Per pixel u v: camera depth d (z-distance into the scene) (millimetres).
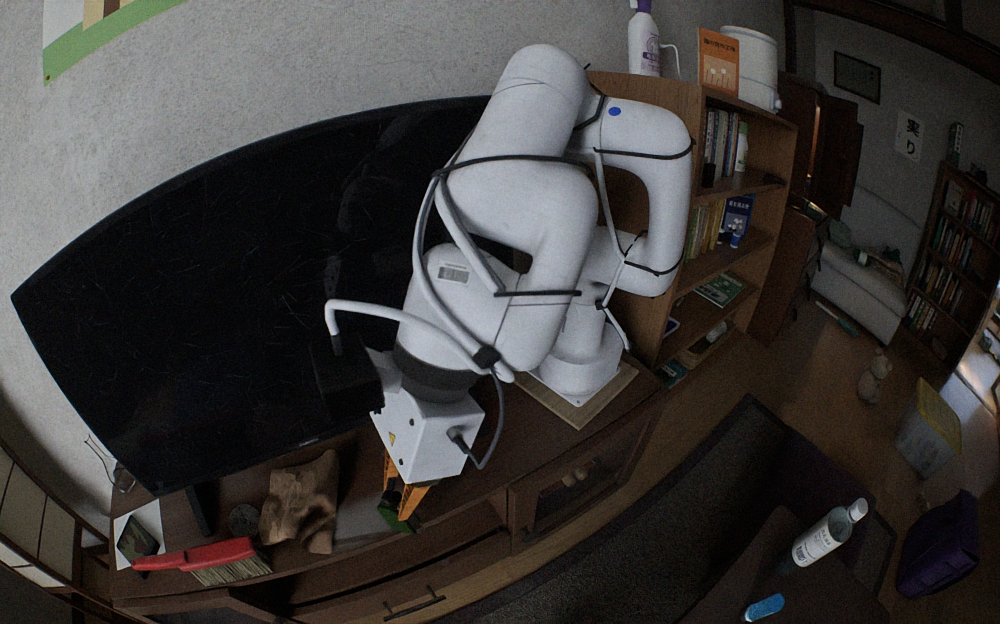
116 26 131
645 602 602
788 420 971
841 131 654
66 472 320
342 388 240
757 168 973
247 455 431
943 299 828
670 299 695
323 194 335
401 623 596
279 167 294
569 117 272
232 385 373
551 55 252
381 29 417
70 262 166
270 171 290
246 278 329
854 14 460
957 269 658
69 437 326
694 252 842
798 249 1014
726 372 1203
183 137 335
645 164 315
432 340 273
